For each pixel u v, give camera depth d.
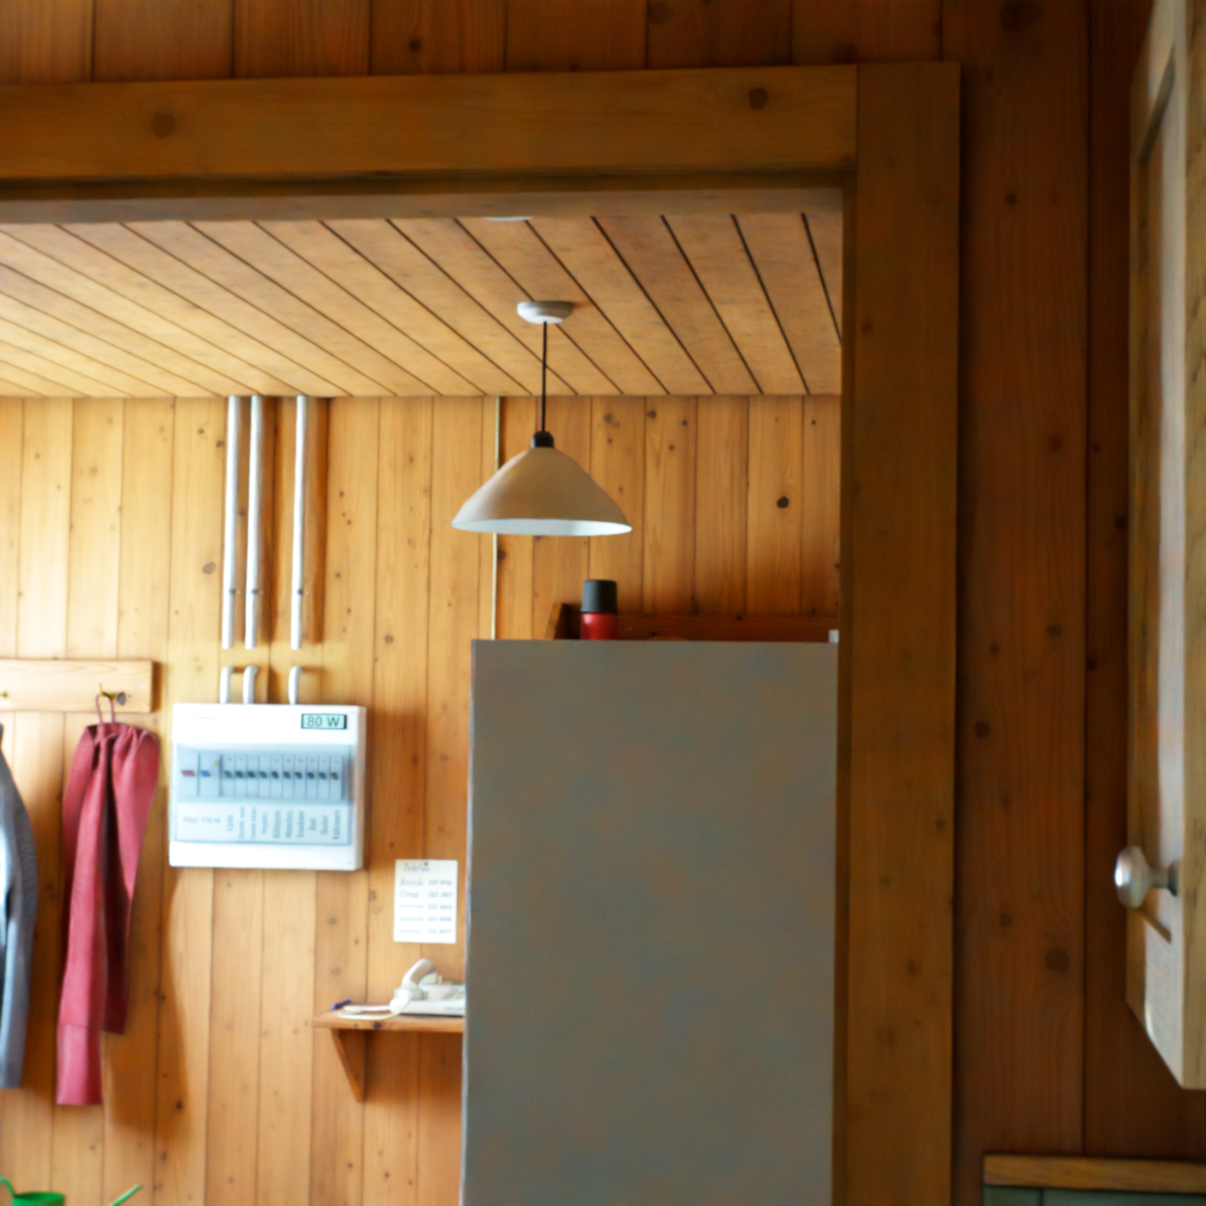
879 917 1.773
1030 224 1.802
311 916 5.123
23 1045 5.116
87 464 5.253
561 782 3.246
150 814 5.187
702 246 3.541
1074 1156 1.750
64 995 5.061
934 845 1.770
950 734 1.773
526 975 3.238
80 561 5.243
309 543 5.171
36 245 3.614
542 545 5.097
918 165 1.801
